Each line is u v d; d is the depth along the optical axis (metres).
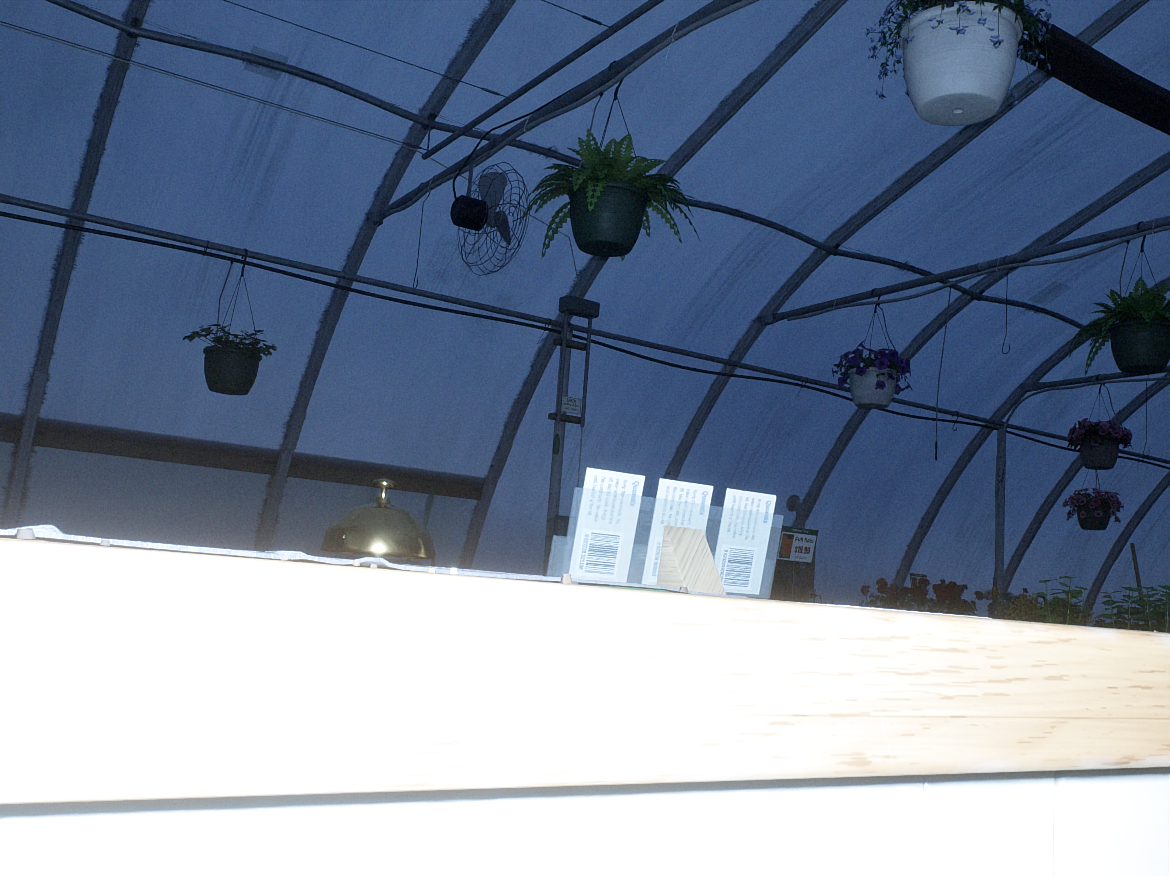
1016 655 0.298
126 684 0.178
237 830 0.215
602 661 0.227
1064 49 3.312
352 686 0.198
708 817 0.276
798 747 0.254
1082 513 8.407
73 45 4.091
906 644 0.275
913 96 2.416
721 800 0.279
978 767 0.288
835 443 7.639
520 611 0.217
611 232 3.445
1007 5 2.426
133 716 0.178
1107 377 7.367
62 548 0.176
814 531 4.293
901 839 0.312
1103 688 0.318
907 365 5.767
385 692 0.201
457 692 0.209
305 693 0.193
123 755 0.177
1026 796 0.342
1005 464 7.968
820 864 0.295
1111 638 0.323
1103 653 0.319
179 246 4.997
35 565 0.172
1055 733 0.304
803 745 0.254
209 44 4.367
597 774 0.225
